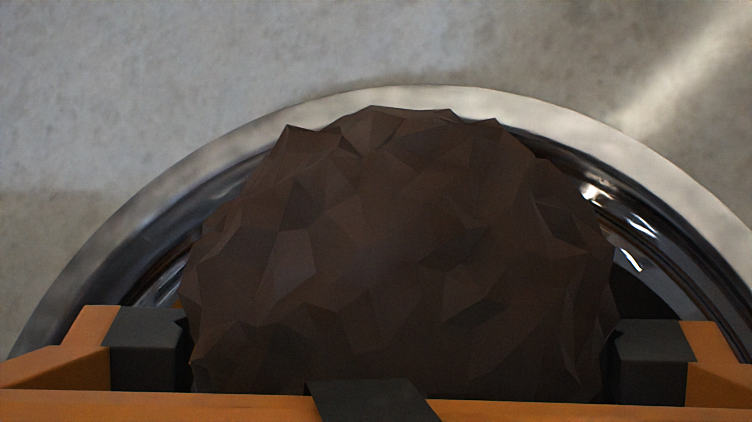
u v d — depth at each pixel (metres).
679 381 0.178
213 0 0.294
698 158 0.242
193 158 0.242
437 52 0.268
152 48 0.297
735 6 0.246
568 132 0.214
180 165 0.243
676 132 0.244
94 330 0.184
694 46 0.247
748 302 0.198
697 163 0.241
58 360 0.173
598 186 0.219
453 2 0.270
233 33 0.289
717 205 0.202
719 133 0.241
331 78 0.277
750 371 0.174
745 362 0.209
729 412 0.144
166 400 0.143
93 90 0.301
